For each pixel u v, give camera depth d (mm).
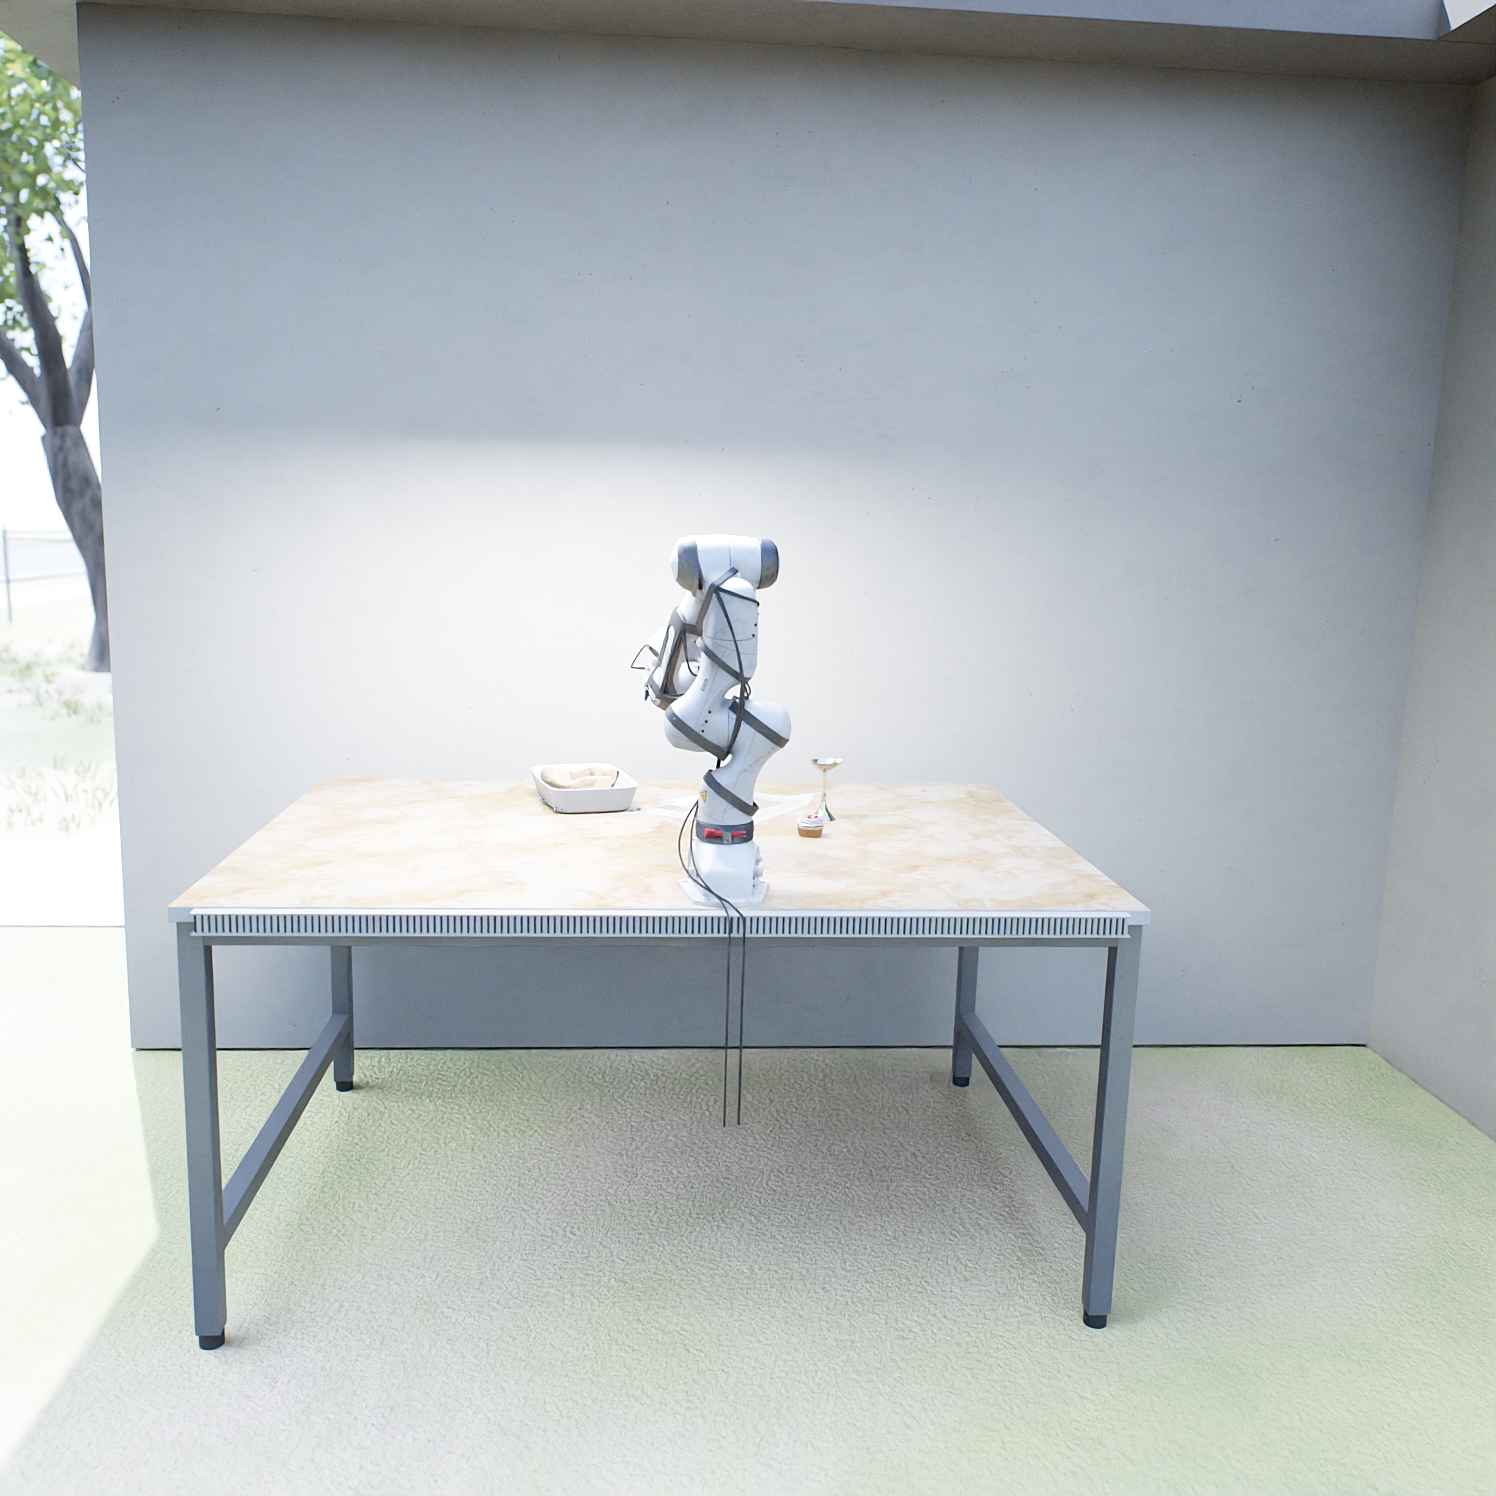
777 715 2636
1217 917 4275
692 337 3838
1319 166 3897
